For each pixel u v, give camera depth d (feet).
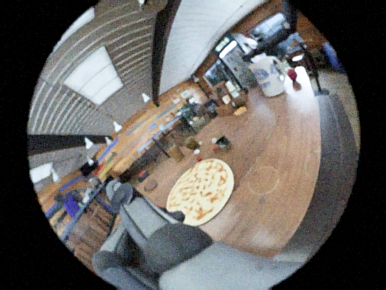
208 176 0.924
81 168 10.679
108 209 5.913
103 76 4.924
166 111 21.793
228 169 0.833
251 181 0.598
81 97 4.294
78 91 3.483
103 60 3.582
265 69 1.164
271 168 0.553
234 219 0.442
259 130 1.003
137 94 13.144
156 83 11.911
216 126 2.189
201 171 1.072
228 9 3.589
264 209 0.372
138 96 13.996
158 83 11.805
